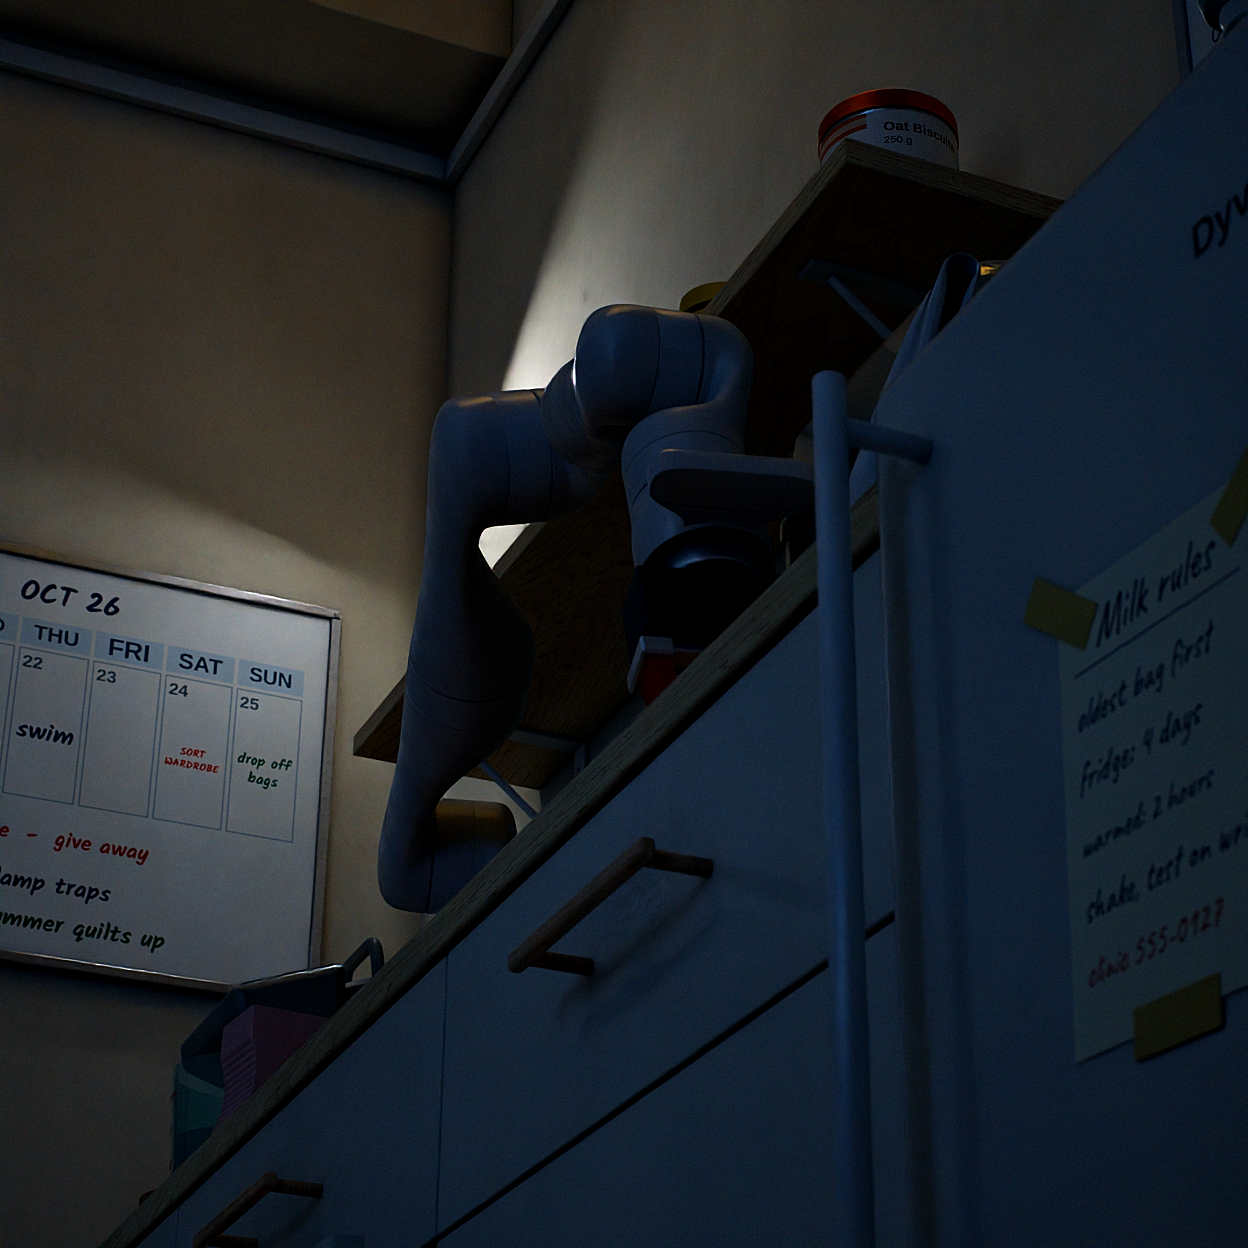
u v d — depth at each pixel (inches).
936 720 36.59
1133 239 34.23
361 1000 63.11
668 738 49.46
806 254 78.14
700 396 62.22
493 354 128.04
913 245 77.73
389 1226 58.63
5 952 112.63
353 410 131.74
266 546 126.57
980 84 85.83
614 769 51.19
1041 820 33.56
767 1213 42.07
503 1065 54.07
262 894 118.57
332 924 119.84
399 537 129.74
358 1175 61.31
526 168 128.92
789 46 101.26
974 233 77.20
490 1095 54.43
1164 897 30.69
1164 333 33.11
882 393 40.25
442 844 84.60
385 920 120.97
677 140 110.47
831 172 75.12
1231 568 30.73
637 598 57.03
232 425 128.60
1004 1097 33.11
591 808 52.20
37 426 124.35
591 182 119.57
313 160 137.12
